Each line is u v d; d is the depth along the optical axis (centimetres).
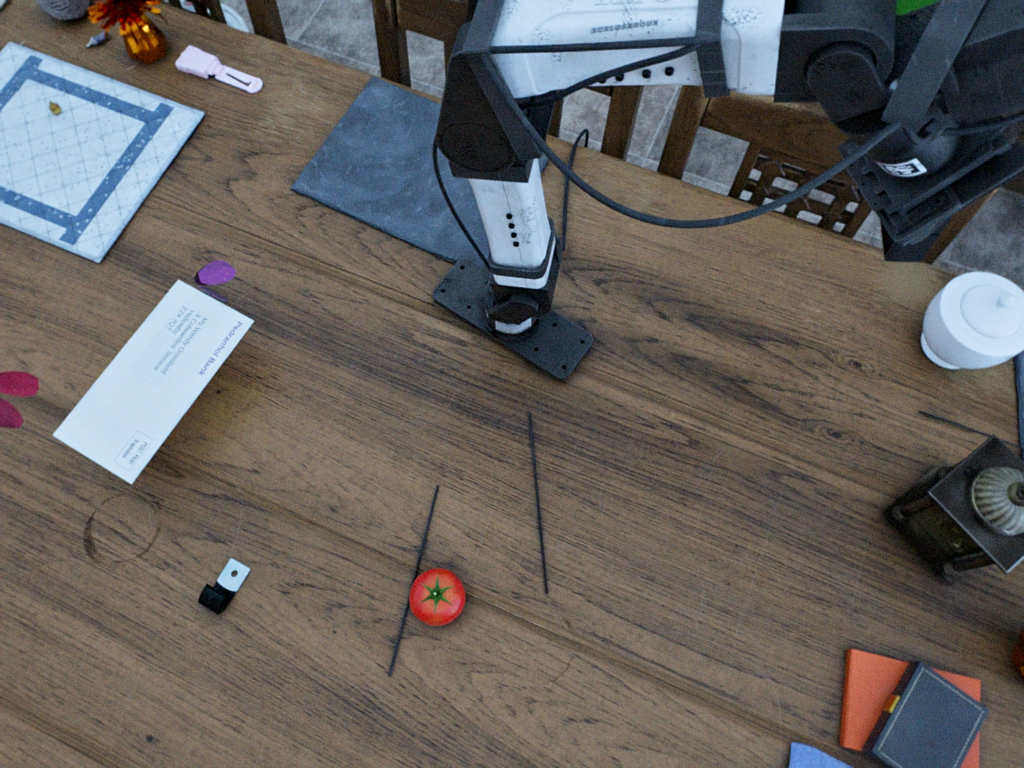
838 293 94.8
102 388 84.6
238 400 91.1
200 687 79.7
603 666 79.7
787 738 77.0
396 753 77.1
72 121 105.9
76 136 104.9
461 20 100.0
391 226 98.8
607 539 84.4
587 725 77.7
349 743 77.5
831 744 76.6
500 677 79.5
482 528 85.1
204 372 85.1
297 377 92.0
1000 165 54.7
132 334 94.4
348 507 86.2
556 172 102.0
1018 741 76.5
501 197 66.0
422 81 203.1
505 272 76.1
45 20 113.3
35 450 89.3
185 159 103.8
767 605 81.6
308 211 100.4
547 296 79.1
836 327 93.1
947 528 79.0
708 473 86.9
